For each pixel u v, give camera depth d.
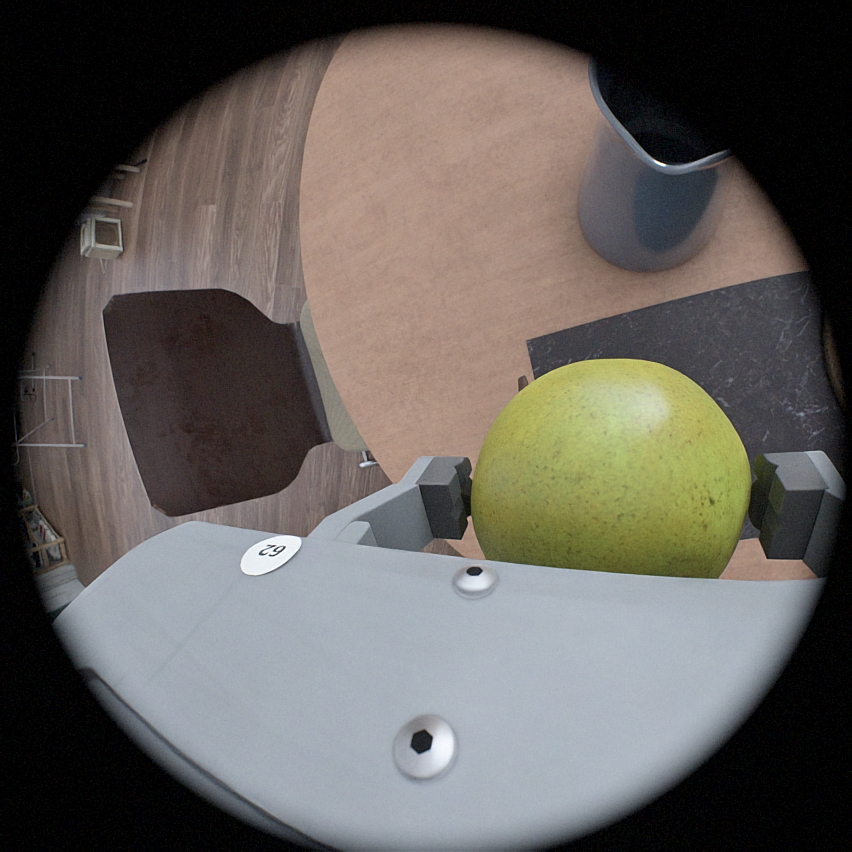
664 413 0.066
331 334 0.487
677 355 0.334
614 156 0.202
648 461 0.063
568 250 0.355
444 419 0.445
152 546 0.075
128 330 0.573
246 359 0.768
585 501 0.066
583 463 0.067
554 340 0.377
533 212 0.361
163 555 0.071
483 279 0.395
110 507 2.417
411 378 0.452
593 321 0.359
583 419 0.070
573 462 0.068
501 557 0.082
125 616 0.056
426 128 0.384
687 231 0.247
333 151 0.435
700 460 0.063
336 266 0.464
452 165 0.382
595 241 0.319
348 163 0.430
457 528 0.095
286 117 1.257
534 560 0.074
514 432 0.079
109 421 2.188
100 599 0.061
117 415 2.125
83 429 2.403
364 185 0.428
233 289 1.515
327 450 1.465
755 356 0.305
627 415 0.067
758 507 0.072
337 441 0.865
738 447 0.069
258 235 1.409
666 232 0.249
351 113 0.415
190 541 0.074
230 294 0.738
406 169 0.403
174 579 0.063
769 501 0.069
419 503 0.094
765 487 0.070
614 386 0.071
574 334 0.368
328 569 0.057
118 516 2.383
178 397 0.642
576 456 0.068
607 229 0.284
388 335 0.453
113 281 1.917
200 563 0.066
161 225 1.652
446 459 0.101
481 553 0.459
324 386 0.857
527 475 0.073
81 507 2.699
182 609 0.055
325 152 0.439
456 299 0.411
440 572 0.052
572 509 0.067
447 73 0.360
